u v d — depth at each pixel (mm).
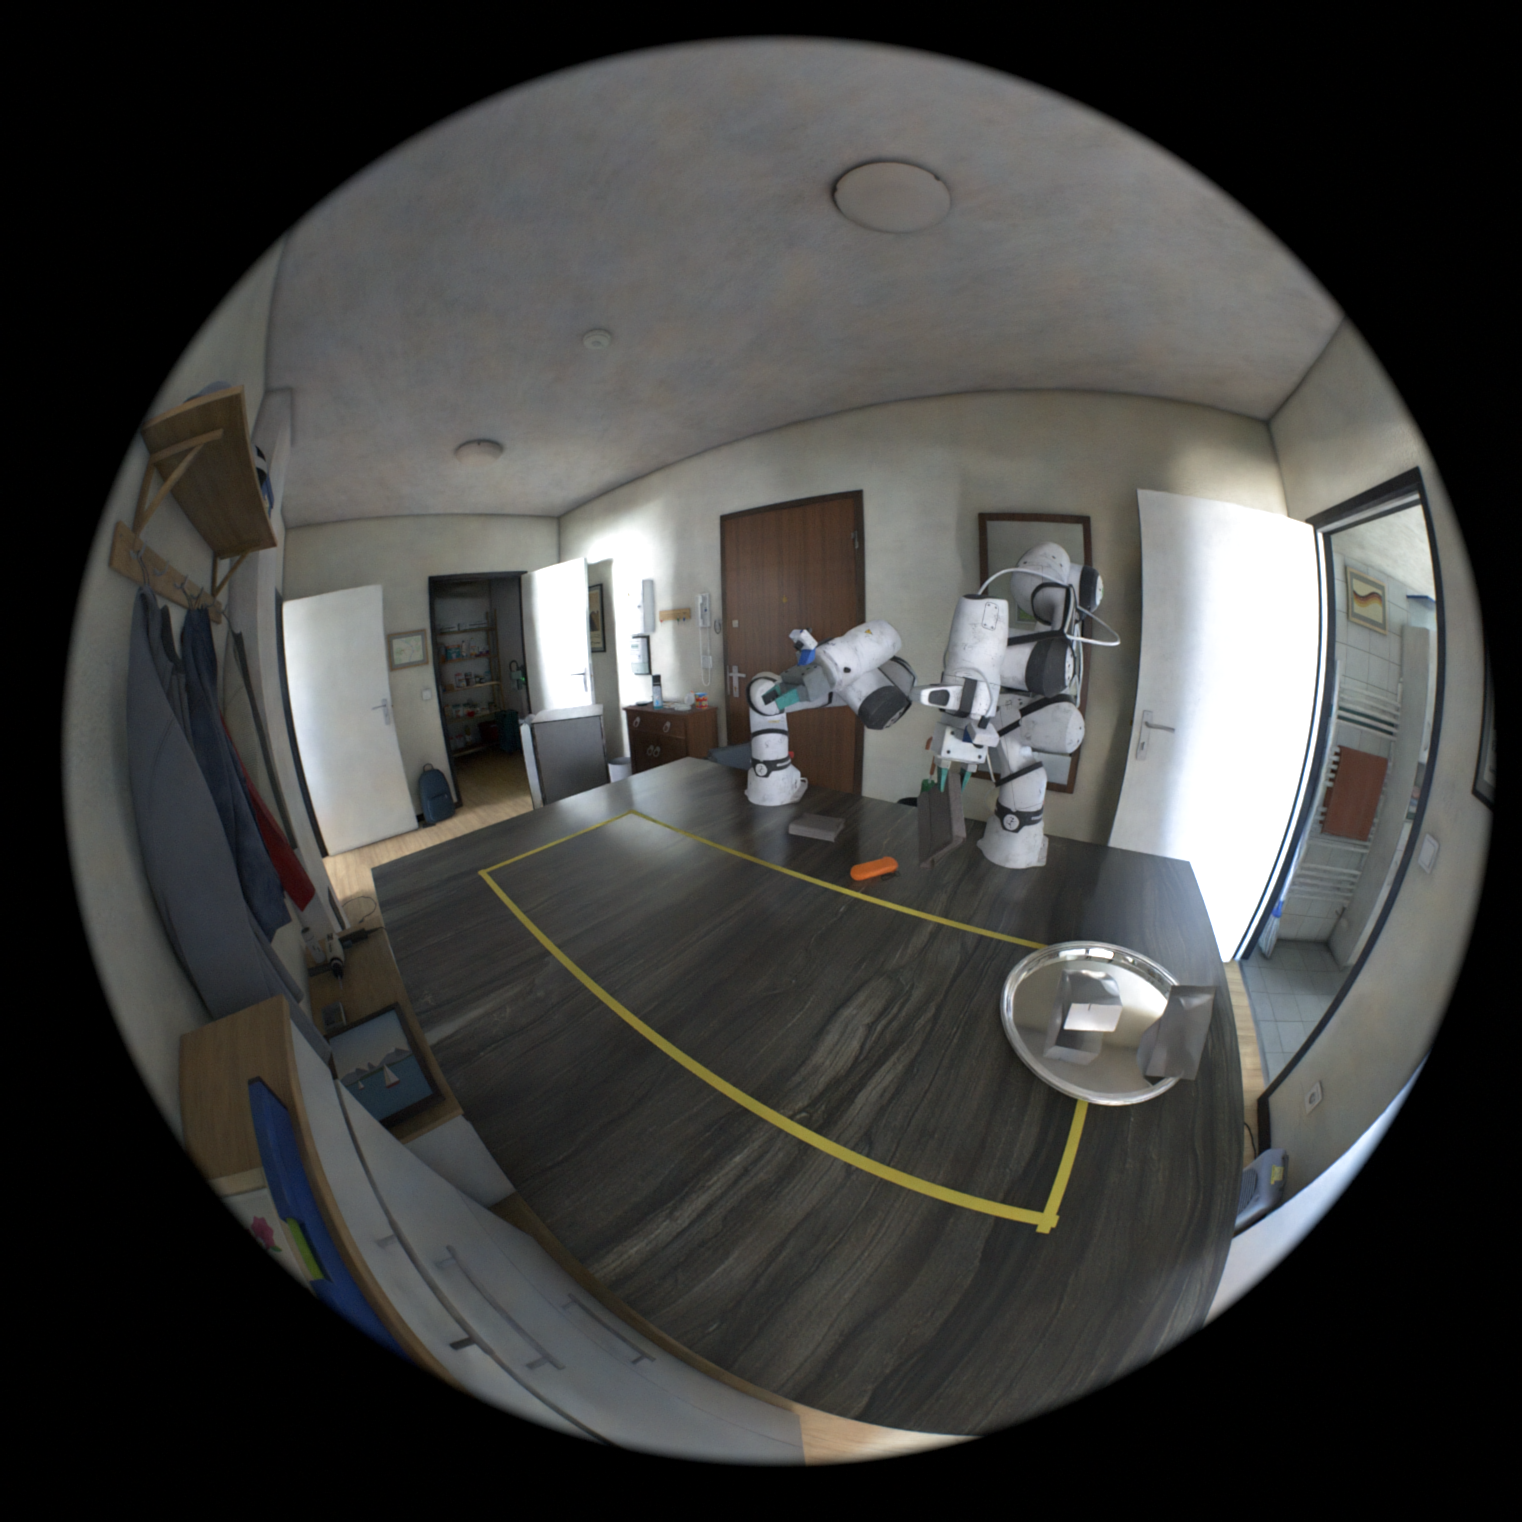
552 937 724
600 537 3333
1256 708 1030
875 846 1077
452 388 1118
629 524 3096
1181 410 992
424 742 2975
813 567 2326
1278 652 913
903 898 856
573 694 3498
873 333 1198
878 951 706
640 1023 550
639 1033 531
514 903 815
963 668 574
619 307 944
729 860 1029
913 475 1889
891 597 2144
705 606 2819
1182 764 1292
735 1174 329
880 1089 439
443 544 2775
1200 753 1232
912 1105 409
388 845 2521
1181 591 1151
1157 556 1176
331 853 2210
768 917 815
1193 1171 167
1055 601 638
